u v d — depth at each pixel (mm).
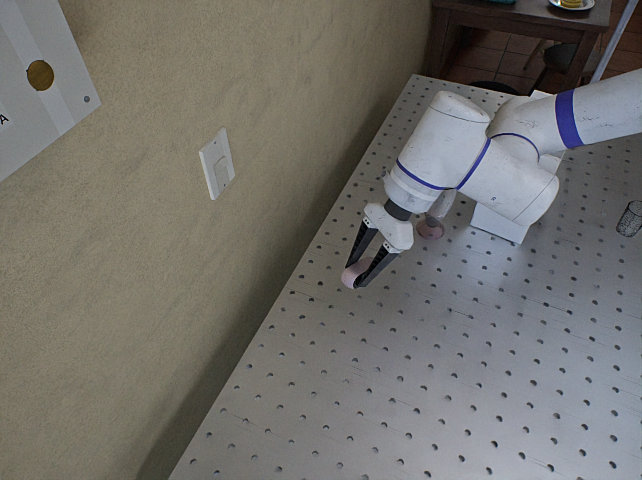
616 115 753
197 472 873
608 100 755
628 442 902
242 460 885
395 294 1122
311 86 1234
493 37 3536
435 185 808
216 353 1183
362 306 1101
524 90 3076
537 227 1256
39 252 592
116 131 649
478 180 776
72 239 635
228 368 1287
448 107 750
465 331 1056
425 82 1720
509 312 1087
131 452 946
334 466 877
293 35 1053
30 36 421
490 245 1217
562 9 2140
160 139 739
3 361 593
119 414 865
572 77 2243
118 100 636
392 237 864
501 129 838
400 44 1983
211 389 1222
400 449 895
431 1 2296
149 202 760
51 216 592
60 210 602
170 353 969
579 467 873
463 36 3396
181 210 850
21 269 575
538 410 941
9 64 411
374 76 1761
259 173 1101
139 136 694
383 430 918
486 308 1095
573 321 1071
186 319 988
